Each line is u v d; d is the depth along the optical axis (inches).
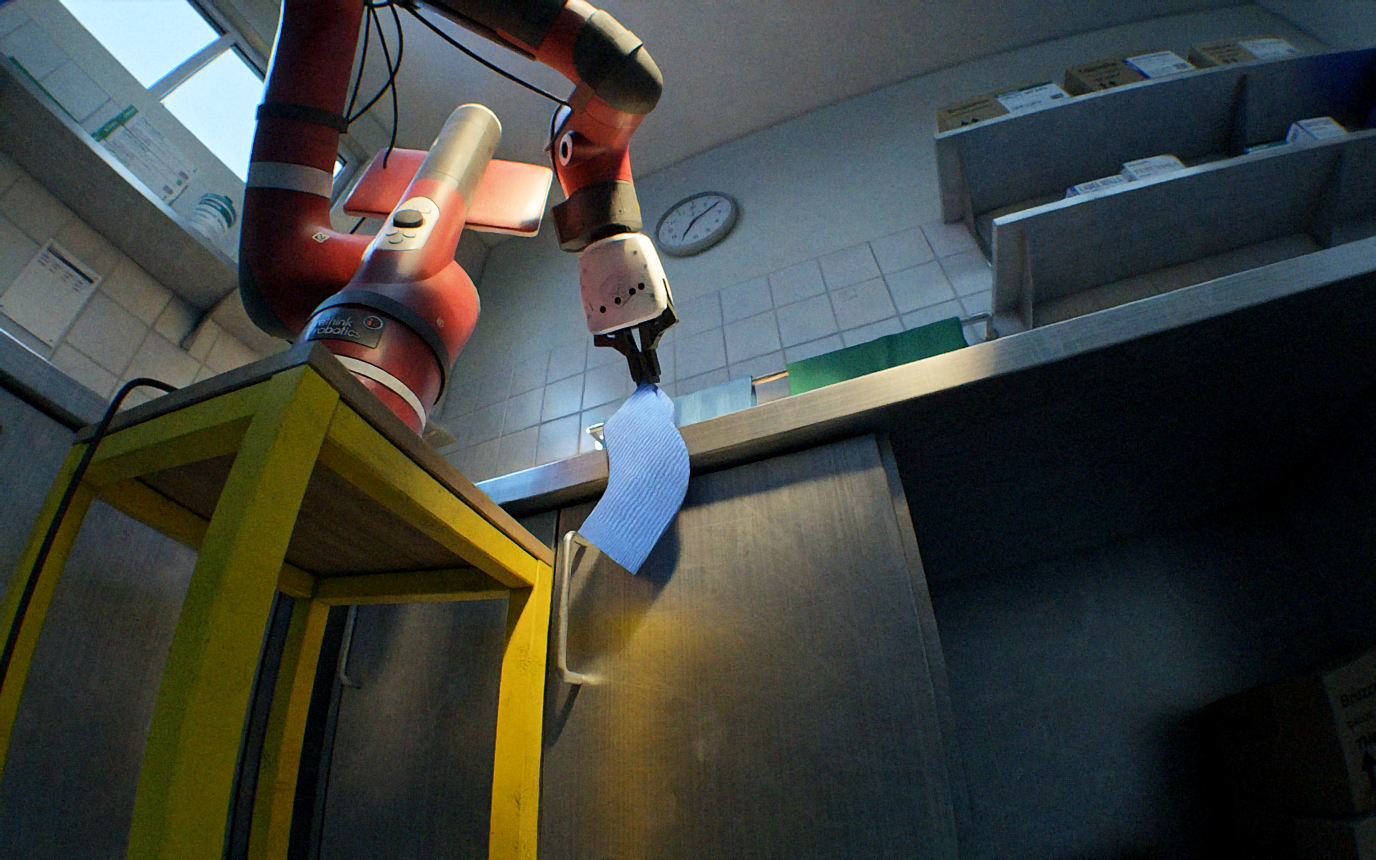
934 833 12.09
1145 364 16.38
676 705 17.05
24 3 24.83
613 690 18.22
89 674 15.55
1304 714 14.60
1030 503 25.81
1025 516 27.23
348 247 21.80
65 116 25.85
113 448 10.22
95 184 30.64
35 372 15.39
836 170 66.02
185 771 5.33
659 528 19.48
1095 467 22.83
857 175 63.83
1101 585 31.33
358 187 24.40
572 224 24.15
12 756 11.42
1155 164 36.65
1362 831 9.53
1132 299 40.38
